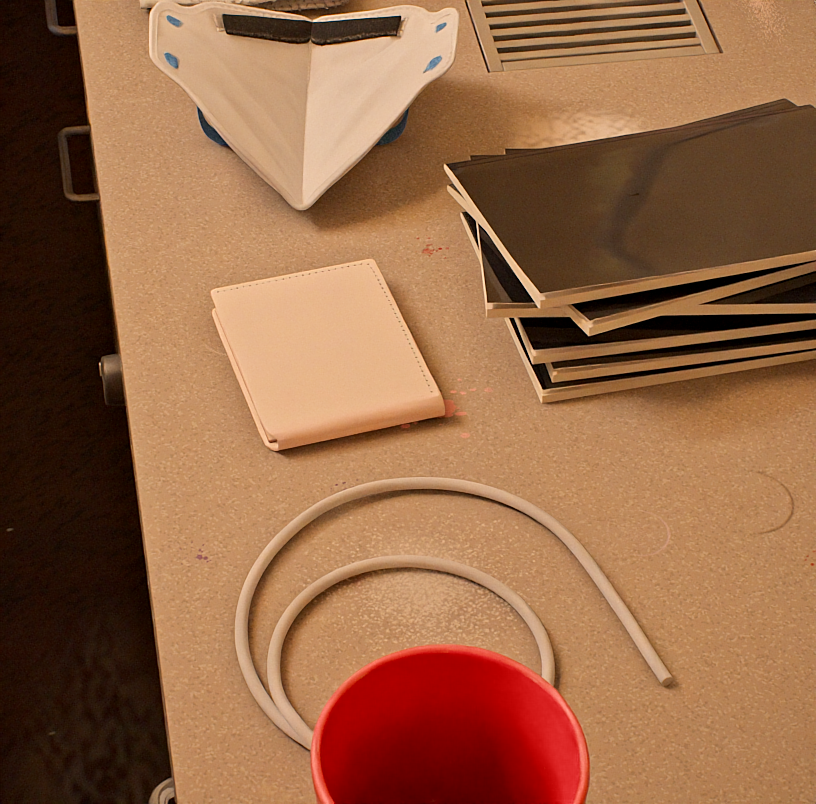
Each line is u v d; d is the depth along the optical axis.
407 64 1.309
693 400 1.190
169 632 1.071
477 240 1.266
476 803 0.986
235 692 1.048
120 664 2.033
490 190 1.239
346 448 1.158
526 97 1.367
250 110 1.303
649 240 1.193
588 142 1.283
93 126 1.335
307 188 1.291
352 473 1.146
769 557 1.115
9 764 1.955
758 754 1.032
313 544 1.112
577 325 1.194
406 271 1.254
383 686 0.944
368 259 1.238
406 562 1.098
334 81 1.341
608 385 1.189
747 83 1.382
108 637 2.054
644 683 1.058
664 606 1.091
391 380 1.173
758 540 1.123
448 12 1.334
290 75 1.352
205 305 1.230
